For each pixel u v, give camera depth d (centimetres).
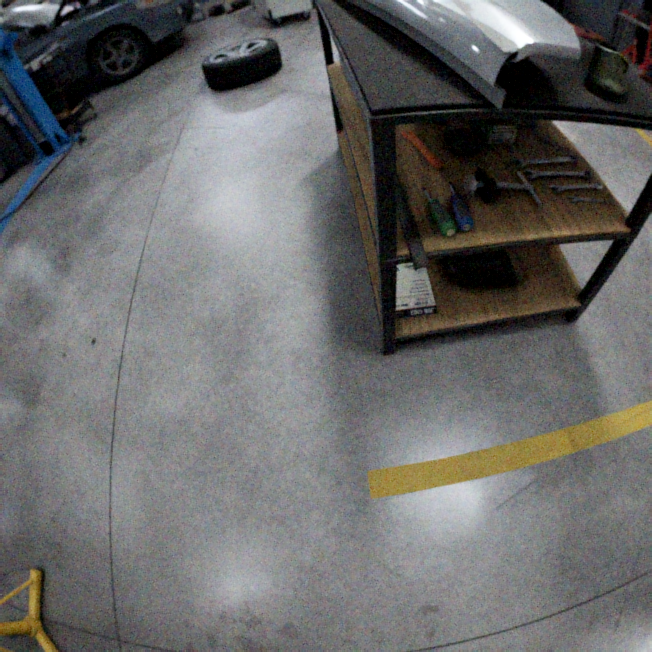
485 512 89.8
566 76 48.9
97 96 305.8
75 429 116.8
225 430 110.6
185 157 187.8
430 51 51.3
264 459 105.0
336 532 93.0
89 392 123.4
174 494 102.5
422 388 109.0
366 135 95.9
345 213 146.4
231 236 149.1
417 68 51.4
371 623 79.7
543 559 80.4
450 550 86.5
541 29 34.8
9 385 131.5
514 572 80.4
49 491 105.9
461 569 83.5
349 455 102.7
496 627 73.8
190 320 131.8
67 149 239.9
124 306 140.4
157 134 211.8
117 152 211.9
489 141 87.8
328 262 135.4
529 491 90.2
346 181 156.1
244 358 121.4
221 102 218.7
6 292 164.0
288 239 143.6
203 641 80.0
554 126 92.3
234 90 226.3
